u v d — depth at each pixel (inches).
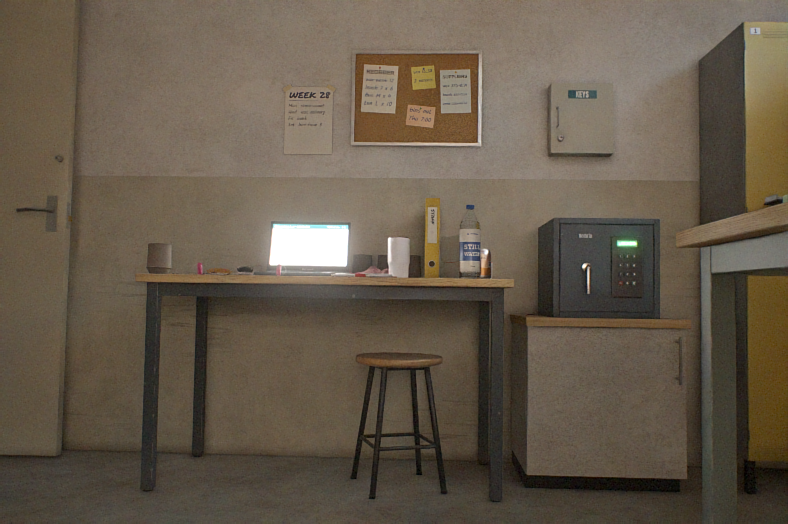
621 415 94.95
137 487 94.25
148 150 118.75
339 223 106.63
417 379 114.58
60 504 85.97
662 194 114.36
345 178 116.91
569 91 113.16
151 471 92.37
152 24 119.91
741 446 97.54
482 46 117.06
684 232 44.37
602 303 96.03
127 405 116.55
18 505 85.22
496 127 116.22
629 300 95.88
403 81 116.92
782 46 98.18
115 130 119.20
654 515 85.58
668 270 113.66
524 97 116.28
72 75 113.49
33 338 111.29
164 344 116.81
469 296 91.72
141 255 117.80
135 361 116.88
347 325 115.58
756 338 96.21
